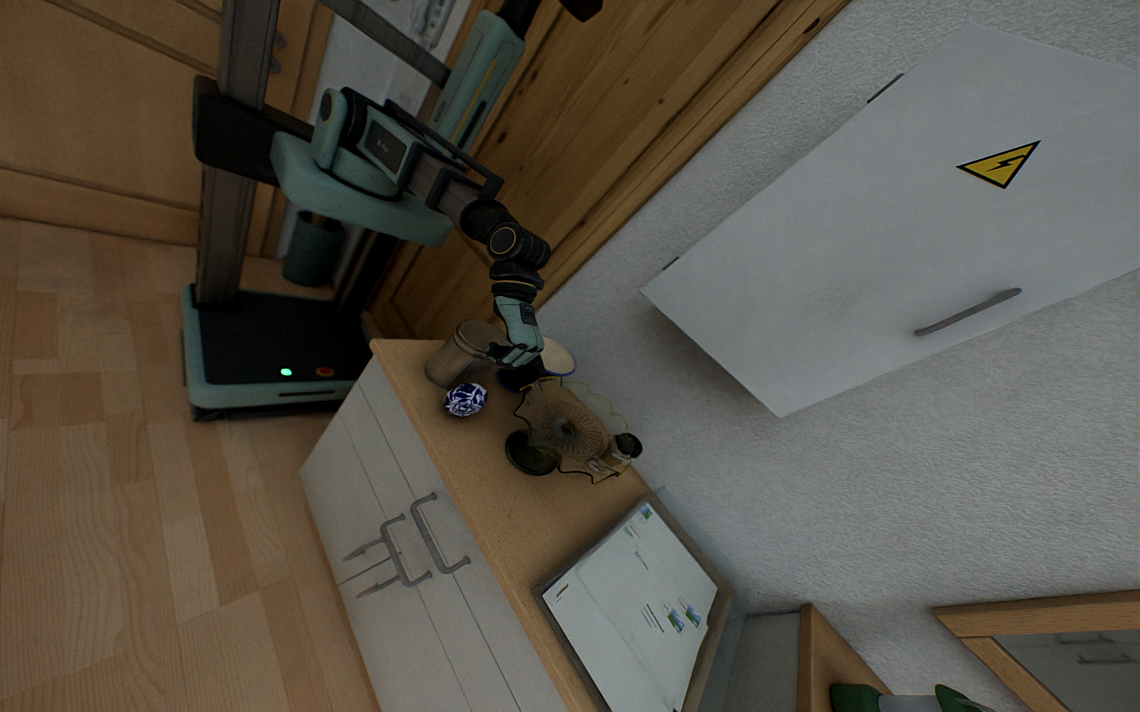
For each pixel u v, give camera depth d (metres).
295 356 1.052
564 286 0.827
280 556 0.867
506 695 0.449
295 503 0.968
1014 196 0.343
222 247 0.870
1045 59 0.325
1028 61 0.331
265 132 0.678
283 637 0.770
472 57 0.680
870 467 0.507
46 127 0.959
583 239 0.763
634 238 0.706
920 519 0.479
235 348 0.961
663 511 0.691
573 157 0.913
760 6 0.634
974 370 0.437
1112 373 0.376
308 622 0.810
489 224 0.457
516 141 1.032
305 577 0.865
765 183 0.558
